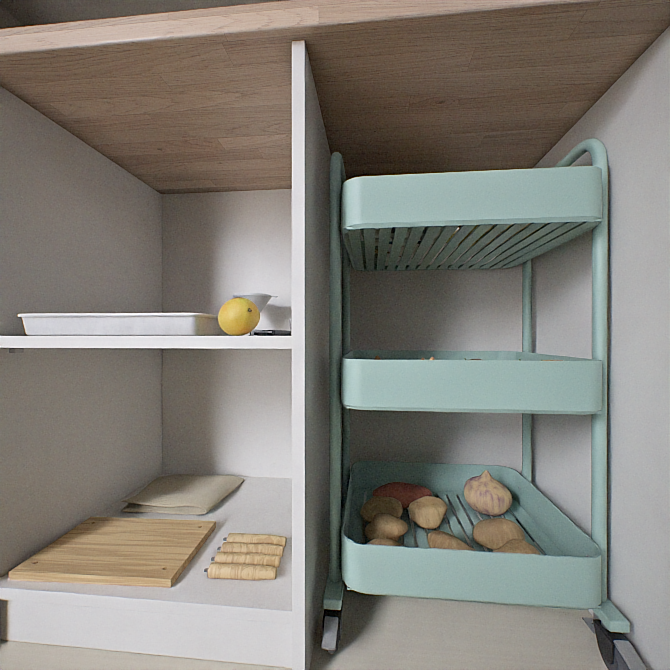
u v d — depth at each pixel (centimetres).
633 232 48.5
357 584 50.0
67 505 64.5
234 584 51.4
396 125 62.9
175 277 93.1
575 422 62.2
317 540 55.4
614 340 52.2
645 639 46.3
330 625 49.3
